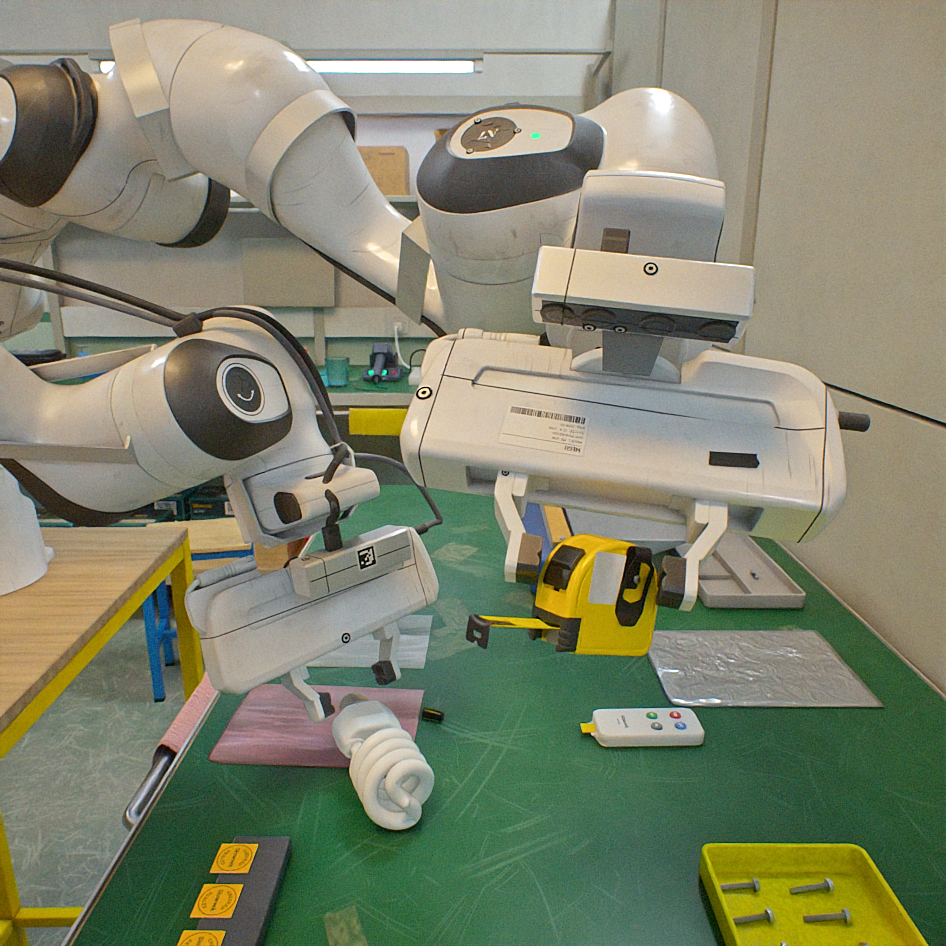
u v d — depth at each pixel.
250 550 2.228
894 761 0.619
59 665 0.721
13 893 1.229
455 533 1.145
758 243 1.244
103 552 0.980
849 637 0.826
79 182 0.584
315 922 0.466
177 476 0.495
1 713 0.628
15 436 0.485
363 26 2.619
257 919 0.453
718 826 0.547
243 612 0.540
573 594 0.310
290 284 2.777
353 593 0.598
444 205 0.421
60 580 0.892
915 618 0.794
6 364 0.484
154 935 0.456
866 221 0.897
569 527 1.019
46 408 0.504
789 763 0.616
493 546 1.092
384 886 0.493
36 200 0.583
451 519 1.208
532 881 0.497
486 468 0.357
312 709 0.573
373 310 2.832
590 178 0.333
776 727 0.665
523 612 0.885
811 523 0.327
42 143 0.550
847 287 0.944
